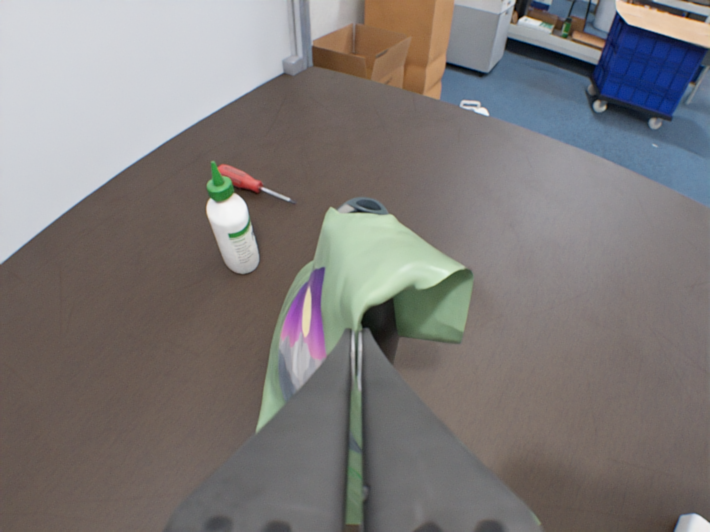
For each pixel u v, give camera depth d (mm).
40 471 343
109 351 445
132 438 378
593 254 555
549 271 533
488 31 2596
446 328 252
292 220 595
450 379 430
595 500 335
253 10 773
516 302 498
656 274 529
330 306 190
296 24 873
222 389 420
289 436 78
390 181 658
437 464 68
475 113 823
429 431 81
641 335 461
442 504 57
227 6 711
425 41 1977
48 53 469
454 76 2891
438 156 709
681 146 2408
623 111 2689
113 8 521
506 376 431
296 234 575
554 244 567
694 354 438
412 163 693
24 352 436
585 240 574
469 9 2554
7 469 339
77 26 487
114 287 509
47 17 443
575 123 2489
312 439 78
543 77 2992
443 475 65
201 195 635
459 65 3049
